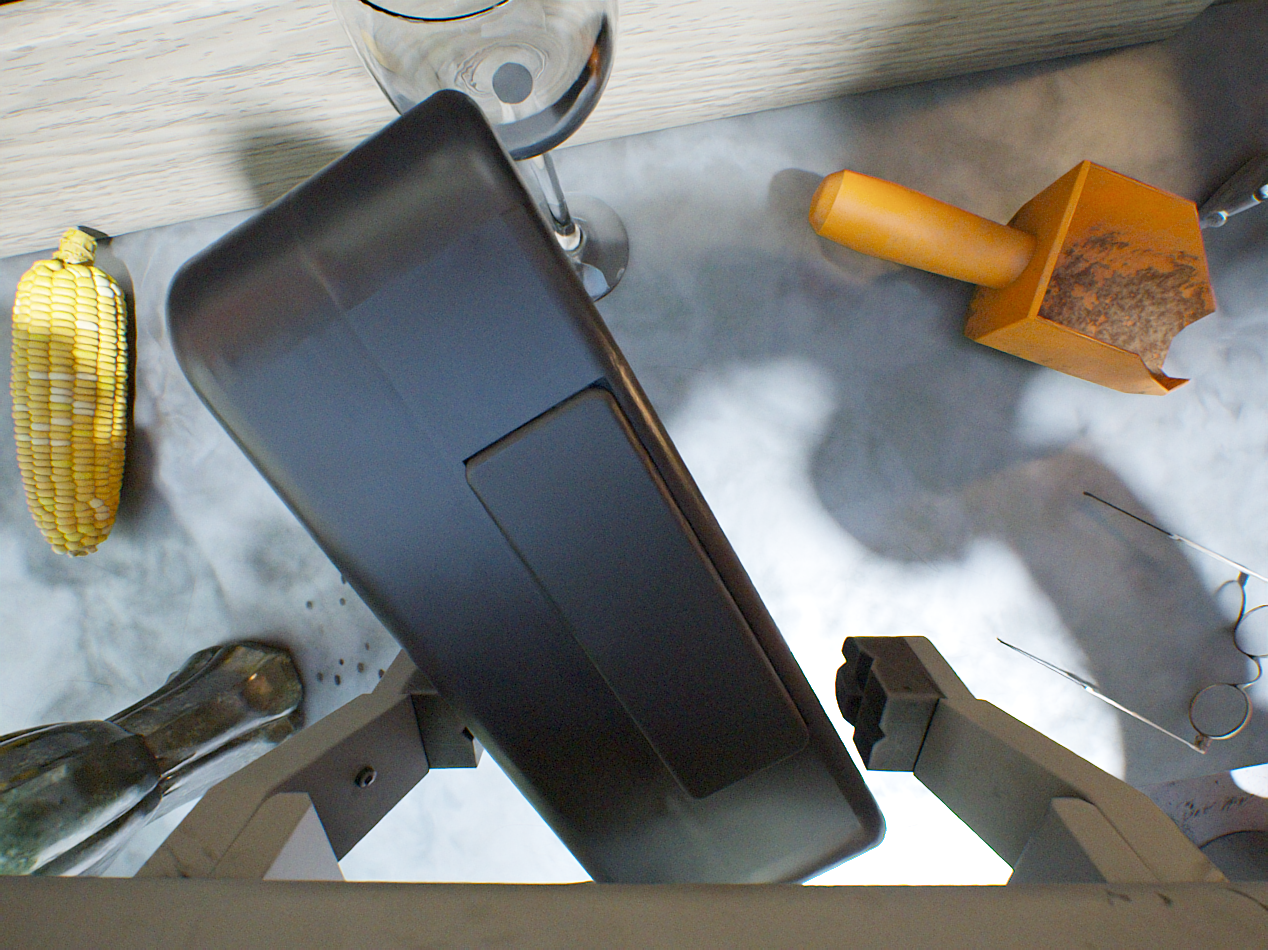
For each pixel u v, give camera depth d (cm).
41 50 19.5
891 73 29.2
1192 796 41.8
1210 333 30.8
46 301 27.2
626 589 5.6
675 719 6.1
